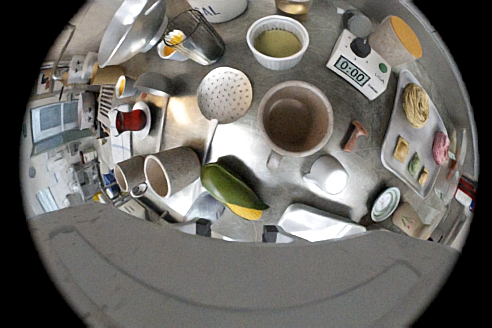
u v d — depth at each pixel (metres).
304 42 0.124
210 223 0.097
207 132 0.239
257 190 0.256
